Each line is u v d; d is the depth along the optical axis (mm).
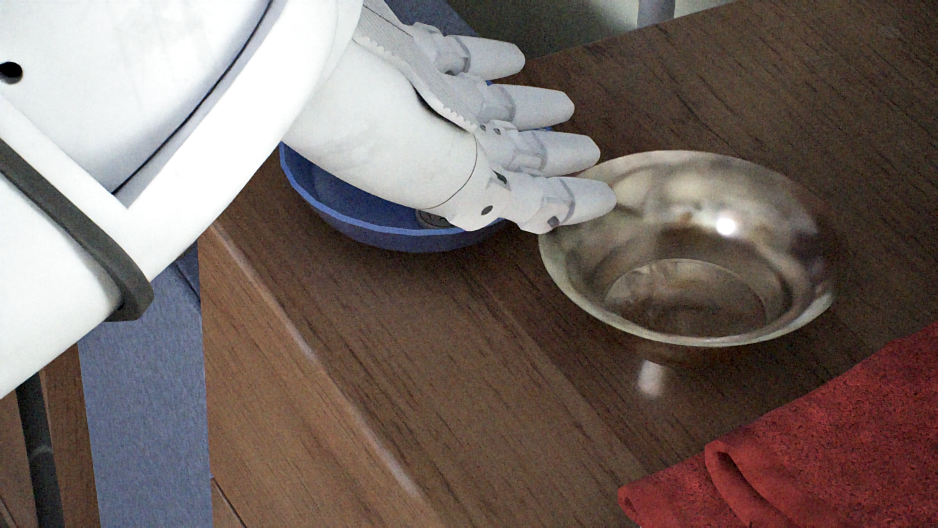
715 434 805
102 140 366
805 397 763
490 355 833
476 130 624
